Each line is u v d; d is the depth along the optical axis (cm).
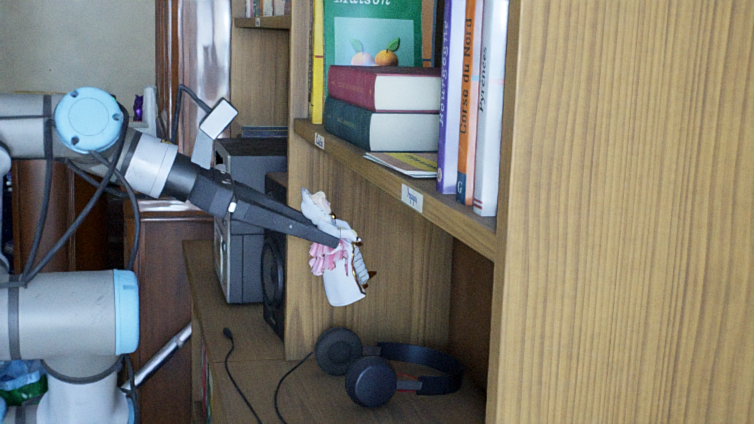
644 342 60.8
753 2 58.2
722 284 61.4
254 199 114.5
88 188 302.3
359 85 103.0
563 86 56.3
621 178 58.3
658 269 60.0
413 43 122.9
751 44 58.7
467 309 137.7
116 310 83.9
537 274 58.1
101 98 94.4
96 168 104.8
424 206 75.3
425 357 139.6
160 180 105.6
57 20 515.2
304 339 140.9
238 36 210.2
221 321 158.6
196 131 240.9
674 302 60.7
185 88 106.4
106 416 96.7
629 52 56.9
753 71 59.1
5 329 81.4
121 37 524.6
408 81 98.1
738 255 61.2
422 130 100.0
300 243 138.1
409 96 98.4
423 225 142.1
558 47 55.8
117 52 525.5
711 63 58.3
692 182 59.5
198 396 222.9
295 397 127.0
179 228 240.9
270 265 153.3
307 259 138.8
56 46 517.5
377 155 93.7
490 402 60.2
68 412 93.6
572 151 57.2
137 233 95.8
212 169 112.5
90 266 307.0
